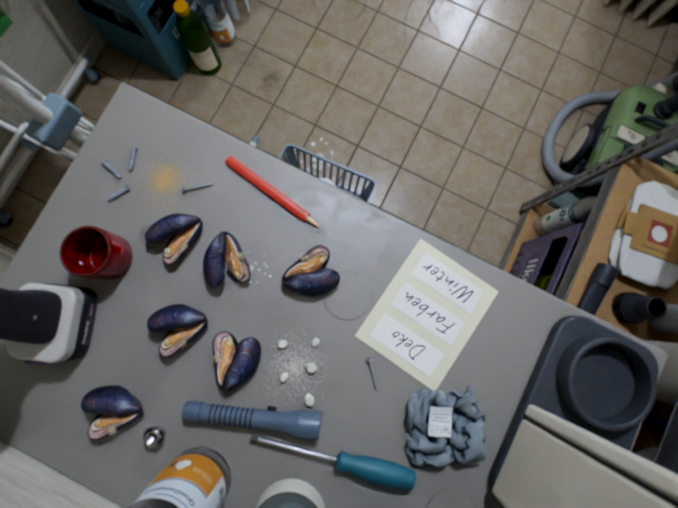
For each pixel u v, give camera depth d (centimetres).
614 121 128.7
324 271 50.8
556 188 121.5
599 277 84.9
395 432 51.1
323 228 54.2
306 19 151.6
